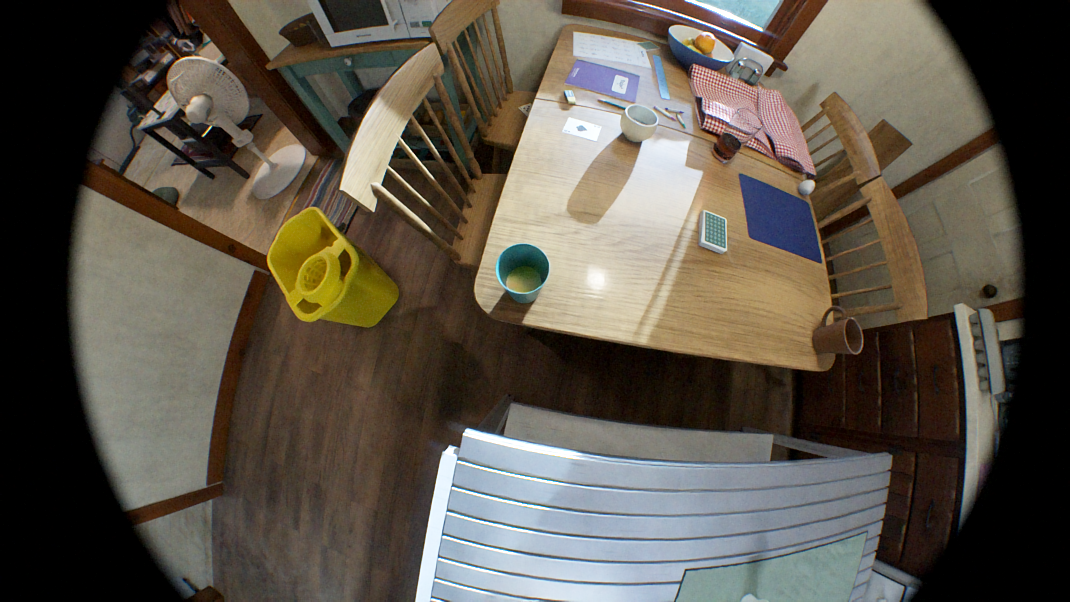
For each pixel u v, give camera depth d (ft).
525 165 1.824
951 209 2.010
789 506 1.323
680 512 1.302
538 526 1.258
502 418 2.108
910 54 1.299
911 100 1.734
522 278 1.456
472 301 4.031
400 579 2.674
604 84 2.169
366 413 3.430
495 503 1.287
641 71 2.325
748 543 1.219
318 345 3.649
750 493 1.333
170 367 2.066
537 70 3.521
